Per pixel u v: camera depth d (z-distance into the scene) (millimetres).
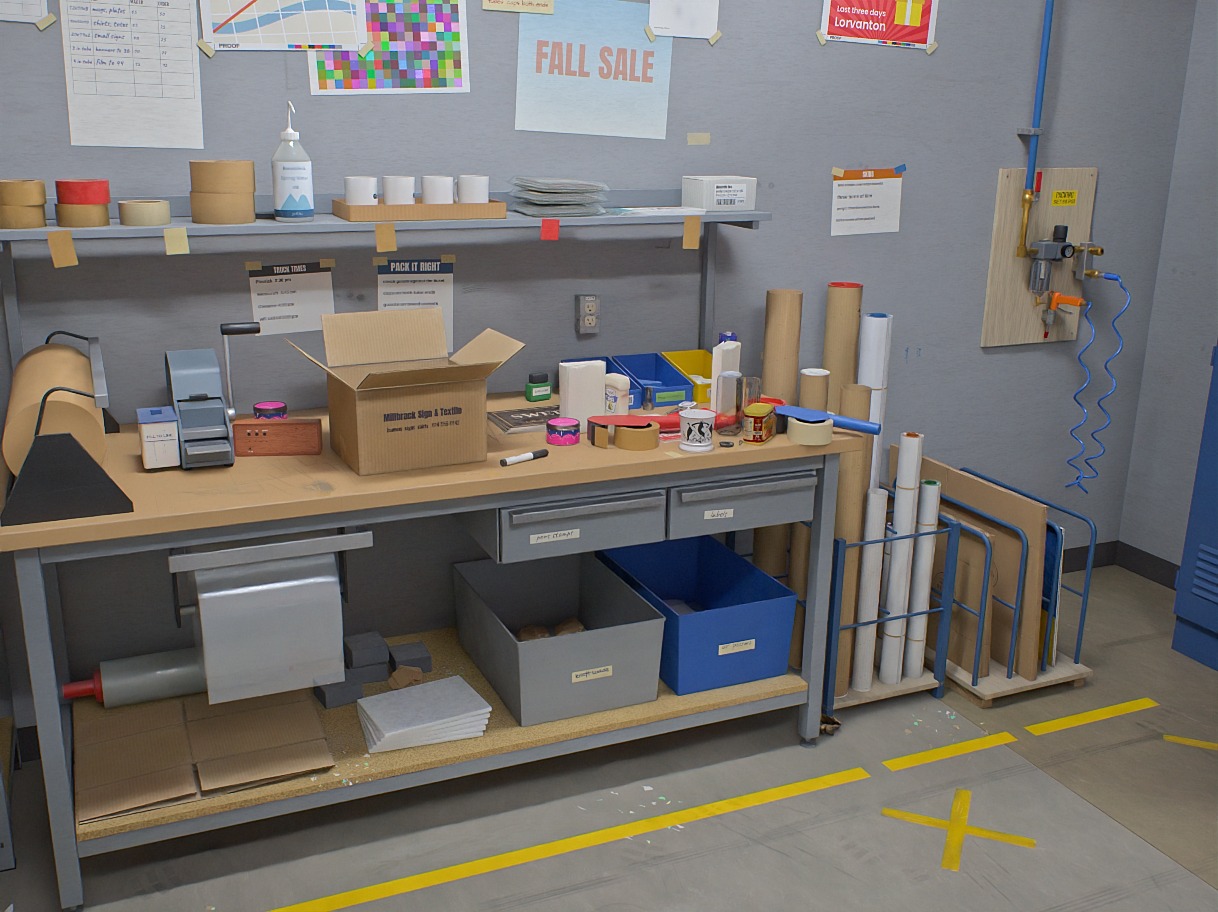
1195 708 3540
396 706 2945
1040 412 4300
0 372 2888
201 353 2817
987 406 4191
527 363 3440
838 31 3558
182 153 2923
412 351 2880
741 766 3189
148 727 2909
